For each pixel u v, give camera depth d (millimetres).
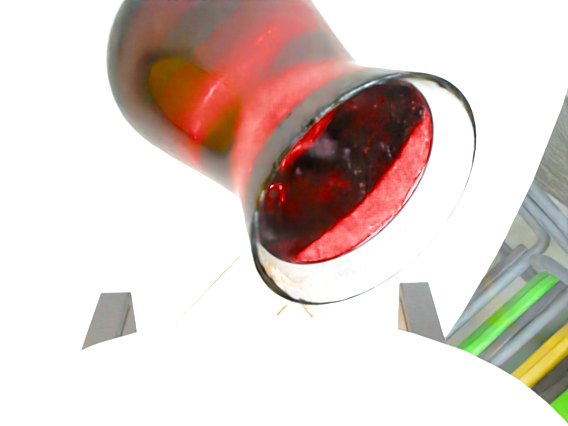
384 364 77
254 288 292
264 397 71
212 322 85
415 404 73
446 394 75
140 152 250
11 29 208
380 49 279
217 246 291
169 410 71
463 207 358
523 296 1098
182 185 267
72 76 224
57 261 257
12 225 241
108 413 72
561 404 927
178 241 280
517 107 338
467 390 77
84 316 276
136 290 282
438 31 289
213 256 293
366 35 272
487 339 1088
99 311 112
